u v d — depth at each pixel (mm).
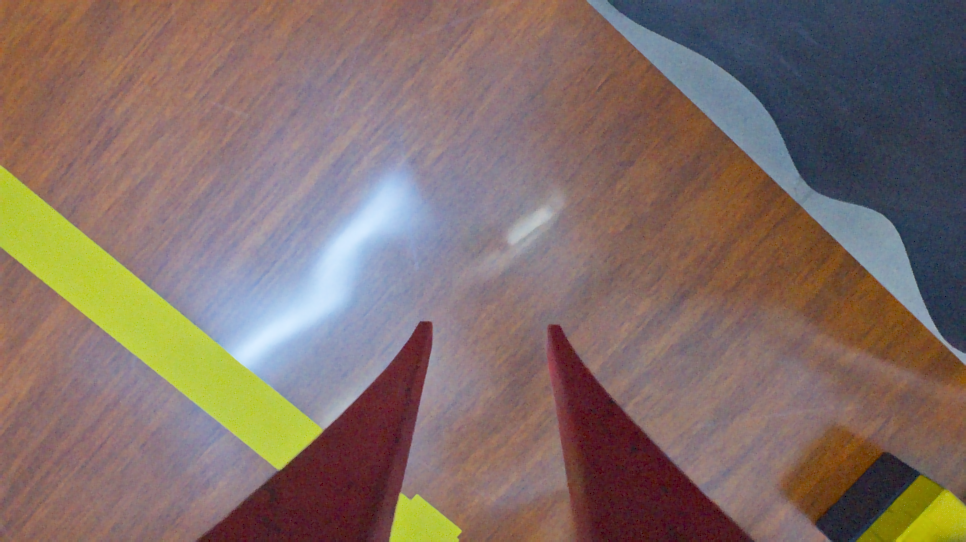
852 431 400
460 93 368
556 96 370
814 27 273
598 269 383
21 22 355
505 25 365
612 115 373
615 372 390
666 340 389
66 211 368
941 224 343
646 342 389
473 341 385
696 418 395
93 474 385
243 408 384
